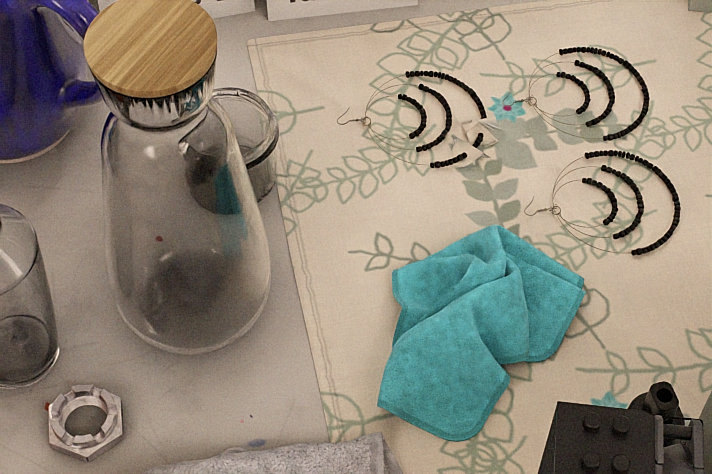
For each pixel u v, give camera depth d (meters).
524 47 1.056
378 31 1.064
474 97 1.021
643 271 0.938
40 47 0.896
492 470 0.853
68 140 1.001
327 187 0.977
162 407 0.877
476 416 0.872
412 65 1.044
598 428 0.702
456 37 1.061
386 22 1.070
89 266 0.938
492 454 0.859
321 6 1.071
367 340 0.905
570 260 0.943
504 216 0.964
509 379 0.865
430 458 0.857
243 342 0.905
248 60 1.047
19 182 0.979
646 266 0.941
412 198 0.972
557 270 0.926
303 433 0.867
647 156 0.996
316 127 1.009
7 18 0.867
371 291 0.927
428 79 1.036
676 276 0.936
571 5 1.082
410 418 0.868
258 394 0.883
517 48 1.055
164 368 0.893
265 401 0.880
